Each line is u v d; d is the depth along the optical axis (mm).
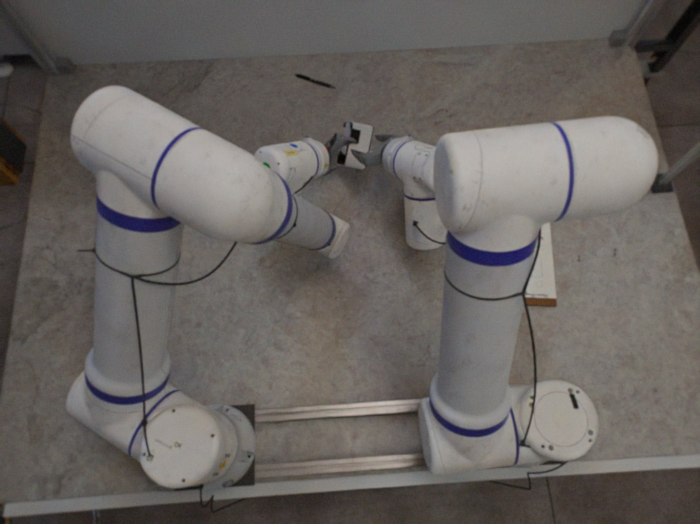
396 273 1470
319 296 1447
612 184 662
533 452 1046
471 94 1663
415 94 1662
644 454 1320
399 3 1539
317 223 1062
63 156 1584
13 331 1412
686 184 2374
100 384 985
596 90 1669
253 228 731
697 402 1362
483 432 978
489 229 695
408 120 1631
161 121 714
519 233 699
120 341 922
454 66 1697
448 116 1637
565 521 1929
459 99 1657
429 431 1042
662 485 1970
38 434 1329
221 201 684
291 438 1327
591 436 1025
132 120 708
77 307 1434
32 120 2465
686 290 1458
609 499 1954
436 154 724
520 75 1687
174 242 840
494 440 1015
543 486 1966
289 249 1492
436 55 1711
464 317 816
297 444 1323
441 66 1697
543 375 1381
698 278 1469
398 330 1418
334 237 1235
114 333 912
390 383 1372
